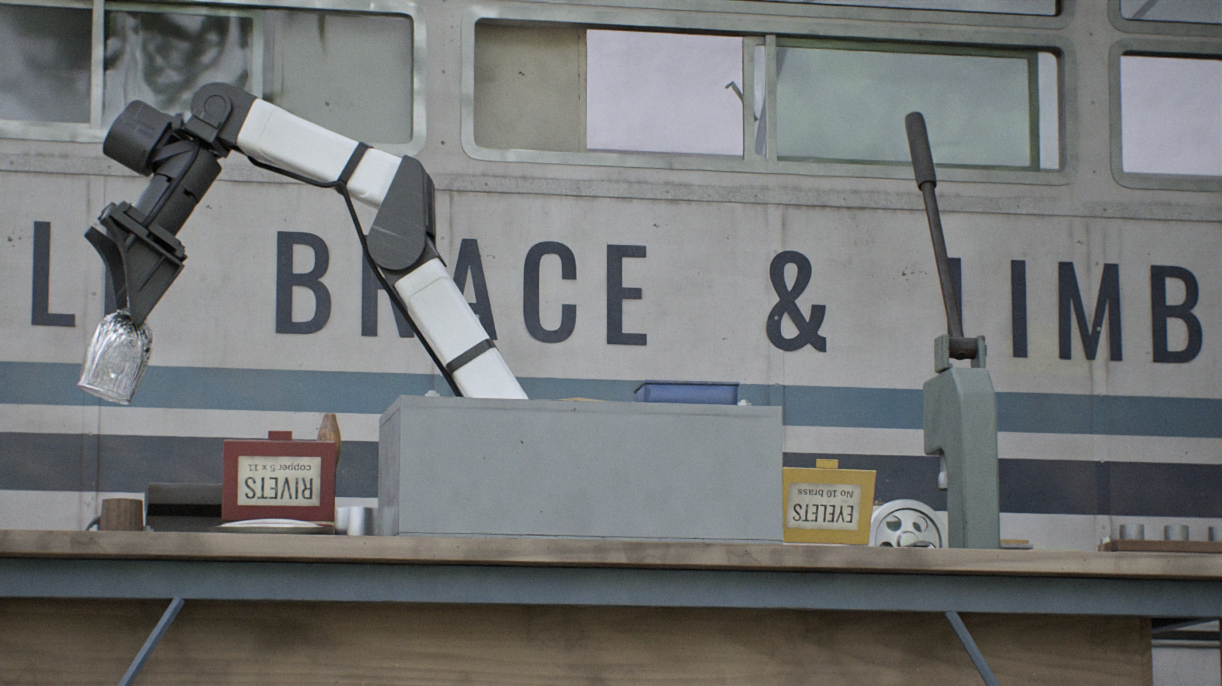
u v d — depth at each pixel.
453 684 3.211
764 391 6.725
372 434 6.547
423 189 3.506
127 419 6.454
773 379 6.730
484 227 6.661
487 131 6.795
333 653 3.192
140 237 3.495
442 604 3.221
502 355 6.626
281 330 6.540
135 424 6.456
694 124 9.245
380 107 6.757
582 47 6.864
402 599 3.141
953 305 3.660
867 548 3.203
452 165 6.668
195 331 6.509
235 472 3.257
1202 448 6.897
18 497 6.388
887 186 6.849
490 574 3.162
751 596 3.211
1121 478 6.850
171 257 3.502
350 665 3.193
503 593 3.162
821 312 6.773
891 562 3.205
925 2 8.859
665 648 3.259
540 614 3.239
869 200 6.831
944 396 3.612
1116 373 6.885
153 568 3.099
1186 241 6.964
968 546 3.526
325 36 6.758
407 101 6.771
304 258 6.576
